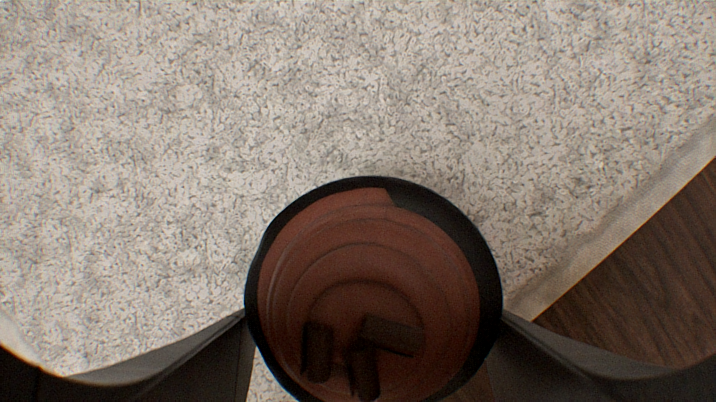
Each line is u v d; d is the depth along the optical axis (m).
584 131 0.165
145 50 0.178
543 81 0.165
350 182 0.137
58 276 0.189
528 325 0.124
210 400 0.114
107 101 0.181
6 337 0.194
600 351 0.100
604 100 0.163
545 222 0.168
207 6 0.175
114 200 0.184
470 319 0.127
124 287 0.186
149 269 0.184
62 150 0.185
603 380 0.081
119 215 0.184
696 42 0.158
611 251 0.166
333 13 0.170
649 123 0.162
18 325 0.193
